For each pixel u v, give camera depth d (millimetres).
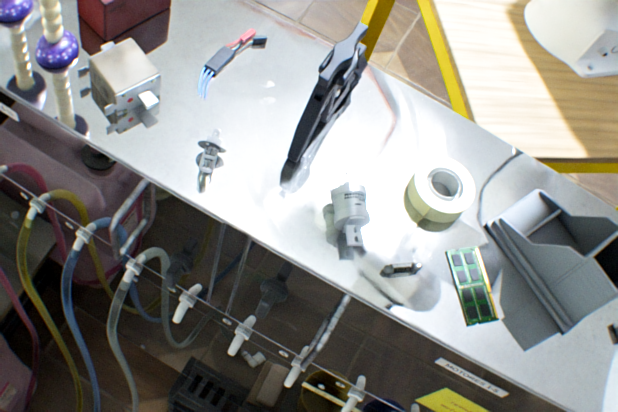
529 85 867
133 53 534
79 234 707
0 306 1012
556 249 502
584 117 863
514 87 858
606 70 913
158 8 591
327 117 559
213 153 524
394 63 1860
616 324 532
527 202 567
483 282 530
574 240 558
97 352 1308
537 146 816
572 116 858
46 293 1342
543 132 830
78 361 1289
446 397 587
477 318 513
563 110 860
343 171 535
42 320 1312
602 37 861
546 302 530
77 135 523
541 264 526
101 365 1297
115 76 520
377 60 1852
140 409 1272
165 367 1326
